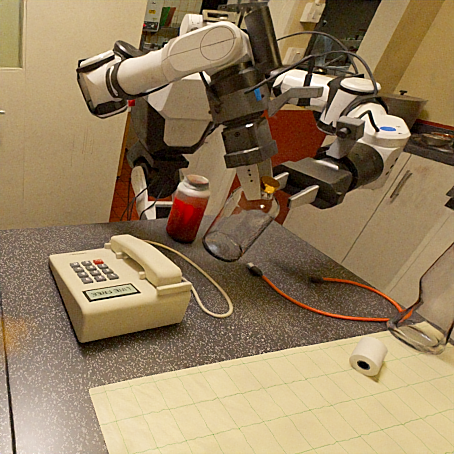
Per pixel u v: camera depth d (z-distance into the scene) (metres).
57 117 1.518
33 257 0.671
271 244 0.771
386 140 0.580
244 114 0.500
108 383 0.441
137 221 0.826
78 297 0.488
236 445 0.381
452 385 0.468
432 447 0.394
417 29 1.852
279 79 0.906
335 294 0.629
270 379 0.460
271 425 0.403
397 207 1.745
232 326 0.543
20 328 0.512
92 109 0.761
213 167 2.395
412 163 1.676
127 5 1.386
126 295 0.490
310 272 0.685
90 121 1.592
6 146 1.497
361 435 0.401
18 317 0.531
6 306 0.550
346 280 0.659
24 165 1.577
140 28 1.456
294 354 0.497
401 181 1.690
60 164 1.649
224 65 0.509
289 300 0.606
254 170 0.511
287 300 0.606
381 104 0.752
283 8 1.666
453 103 1.785
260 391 0.443
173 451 0.371
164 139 0.998
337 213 2.043
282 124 1.971
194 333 0.525
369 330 0.553
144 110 1.007
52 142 1.572
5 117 1.430
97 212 1.899
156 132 0.996
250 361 0.484
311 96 0.452
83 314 0.461
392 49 1.881
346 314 0.583
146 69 0.591
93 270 0.575
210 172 2.429
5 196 1.623
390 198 1.773
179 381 0.448
